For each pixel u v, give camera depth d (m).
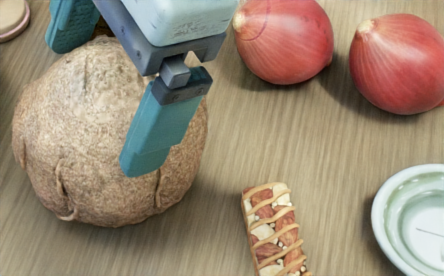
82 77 0.591
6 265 0.630
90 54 0.608
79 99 0.587
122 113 0.584
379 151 0.705
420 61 0.684
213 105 0.735
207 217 0.659
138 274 0.626
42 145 0.596
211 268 0.630
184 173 0.610
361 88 0.707
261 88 0.749
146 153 0.553
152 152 0.564
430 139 0.715
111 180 0.587
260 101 0.739
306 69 0.718
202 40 0.522
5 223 0.654
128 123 0.585
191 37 0.512
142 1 0.501
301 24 0.707
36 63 0.765
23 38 0.786
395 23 0.697
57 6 0.599
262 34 0.706
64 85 0.598
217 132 0.715
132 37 0.516
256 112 0.731
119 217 0.601
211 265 0.632
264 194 0.658
